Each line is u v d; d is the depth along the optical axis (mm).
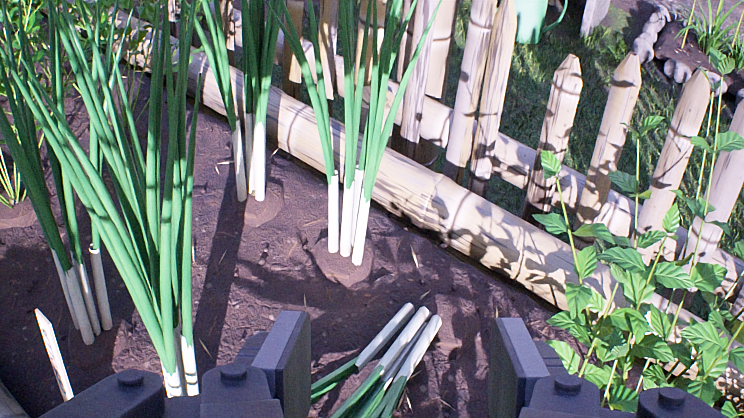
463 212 901
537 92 2824
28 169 536
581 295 580
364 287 816
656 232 637
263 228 875
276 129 1033
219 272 810
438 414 694
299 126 1013
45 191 576
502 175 1031
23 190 855
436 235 935
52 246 637
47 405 645
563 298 843
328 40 1090
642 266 556
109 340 696
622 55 3157
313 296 797
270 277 813
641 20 3627
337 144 985
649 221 886
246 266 823
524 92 2809
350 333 761
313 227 890
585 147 2552
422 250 893
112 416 96
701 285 611
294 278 821
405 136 1082
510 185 2314
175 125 337
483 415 701
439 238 935
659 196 861
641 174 2464
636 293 594
